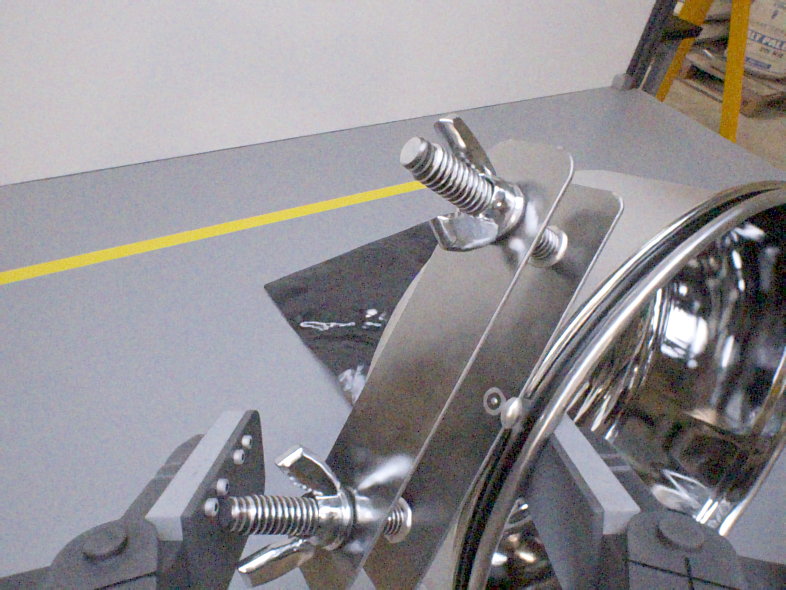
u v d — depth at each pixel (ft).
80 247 2.043
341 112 2.793
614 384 0.742
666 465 0.673
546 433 0.286
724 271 0.581
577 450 0.277
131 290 1.900
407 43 2.680
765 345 0.586
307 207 2.340
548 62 3.200
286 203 2.351
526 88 3.270
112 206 2.242
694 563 0.190
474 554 0.325
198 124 2.488
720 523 0.609
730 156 2.993
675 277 0.649
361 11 2.456
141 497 0.265
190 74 2.311
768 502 1.494
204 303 1.881
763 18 9.567
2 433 1.471
